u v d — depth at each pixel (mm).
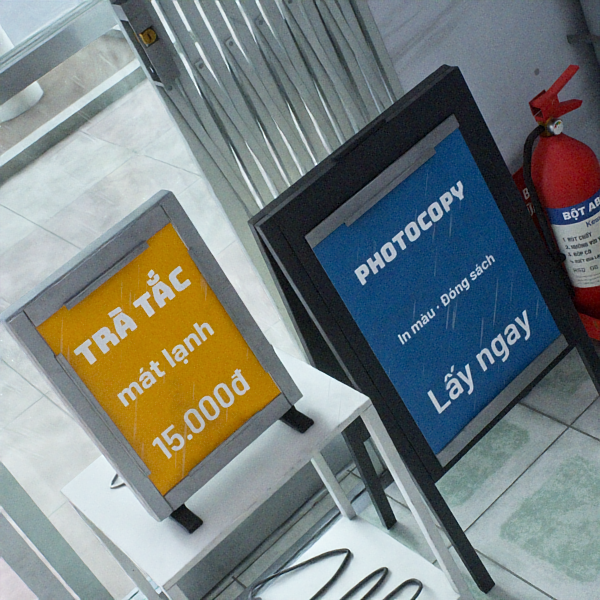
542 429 2096
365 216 1617
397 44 1892
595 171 1999
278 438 1553
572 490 1960
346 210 1593
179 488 1485
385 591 1849
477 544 1952
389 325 1669
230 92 1725
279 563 2092
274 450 1538
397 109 1634
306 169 1845
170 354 1450
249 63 1743
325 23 1804
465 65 1993
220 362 1490
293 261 1568
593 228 2041
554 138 1979
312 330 1707
